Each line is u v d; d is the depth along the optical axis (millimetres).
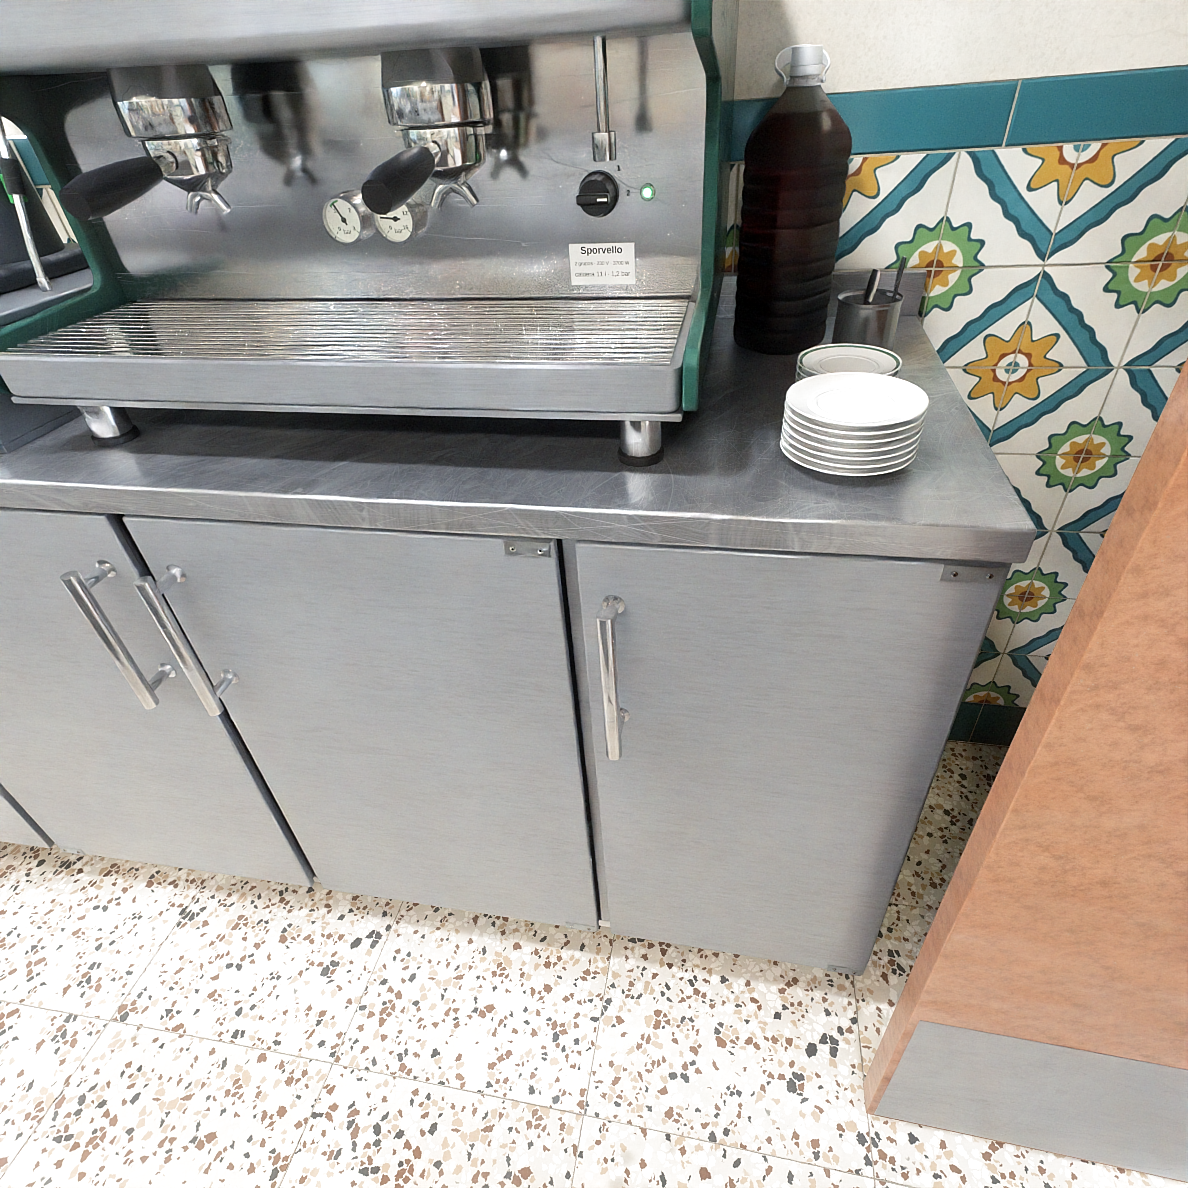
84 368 708
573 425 787
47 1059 1134
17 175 686
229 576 780
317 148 737
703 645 712
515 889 1081
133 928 1297
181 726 978
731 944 1059
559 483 679
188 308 832
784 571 640
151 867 1396
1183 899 604
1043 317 1009
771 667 713
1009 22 834
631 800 891
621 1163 981
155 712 969
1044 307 1001
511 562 693
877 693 707
